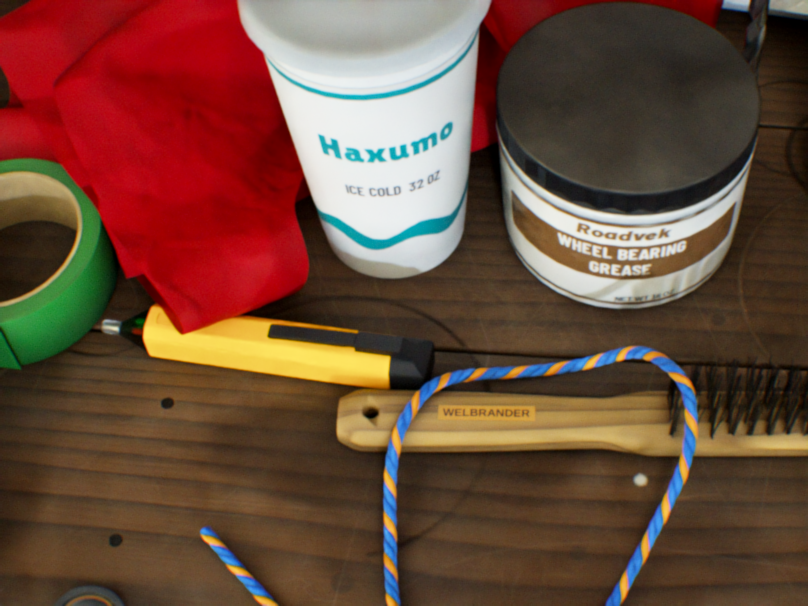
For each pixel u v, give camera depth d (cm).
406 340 59.9
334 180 58.6
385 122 54.4
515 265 64.7
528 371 60.8
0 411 62.2
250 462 59.9
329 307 64.1
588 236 58.5
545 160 56.7
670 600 54.9
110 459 60.4
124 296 65.3
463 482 58.6
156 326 61.7
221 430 60.9
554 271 62.1
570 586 55.6
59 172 65.3
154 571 57.2
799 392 55.4
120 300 65.2
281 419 61.0
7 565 57.8
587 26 60.8
